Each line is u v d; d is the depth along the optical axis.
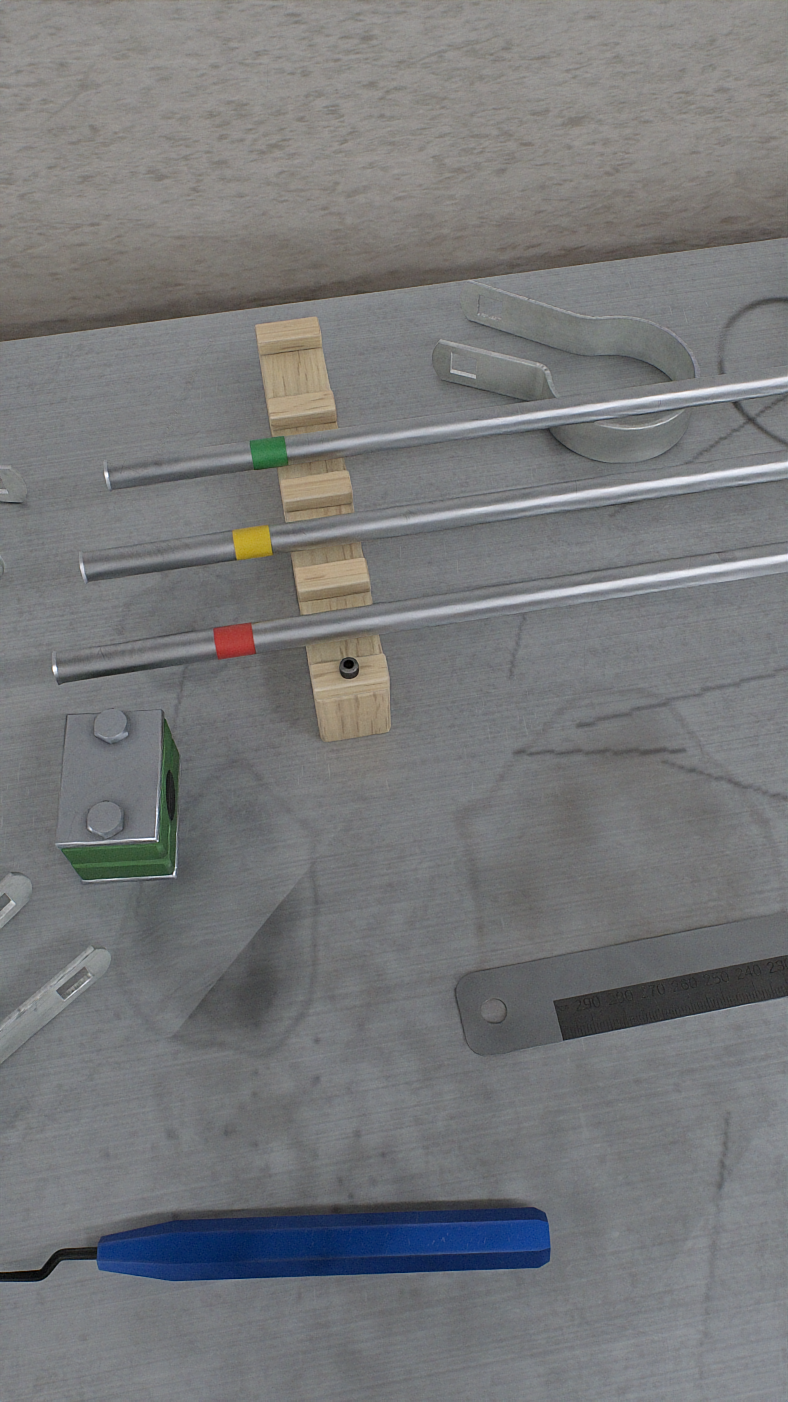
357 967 0.357
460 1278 0.316
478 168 0.488
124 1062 0.344
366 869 0.372
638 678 0.404
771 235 0.546
